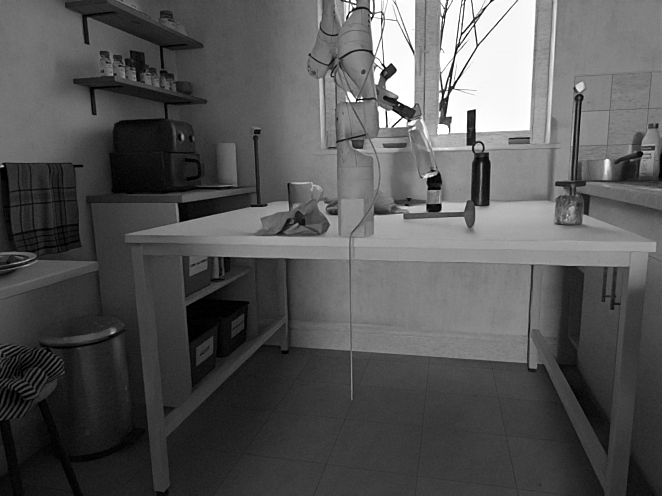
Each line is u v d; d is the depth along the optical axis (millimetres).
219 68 2558
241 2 2470
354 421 1913
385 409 2001
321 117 2499
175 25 2403
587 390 2128
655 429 1312
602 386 1763
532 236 1151
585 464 1610
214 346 2303
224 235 1283
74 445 1673
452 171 2370
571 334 2345
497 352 2457
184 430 1874
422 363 2454
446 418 1920
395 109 1570
